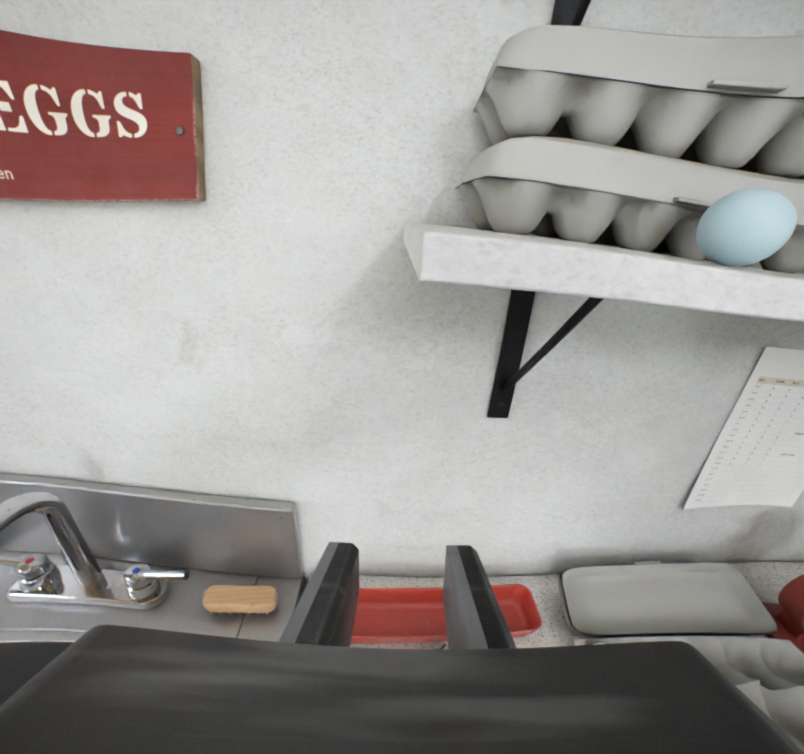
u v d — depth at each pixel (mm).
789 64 197
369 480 484
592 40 195
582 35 195
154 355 406
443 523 521
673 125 215
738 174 228
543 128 228
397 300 388
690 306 147
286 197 342
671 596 509
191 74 280
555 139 220
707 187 228
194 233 352
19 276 362
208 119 309
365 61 293
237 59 289
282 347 406
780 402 453
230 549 510
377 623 480
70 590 457
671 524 546
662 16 281
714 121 221
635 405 448
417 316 395
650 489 510
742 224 171
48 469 474
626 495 513
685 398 446
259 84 298
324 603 78
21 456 464
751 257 179
